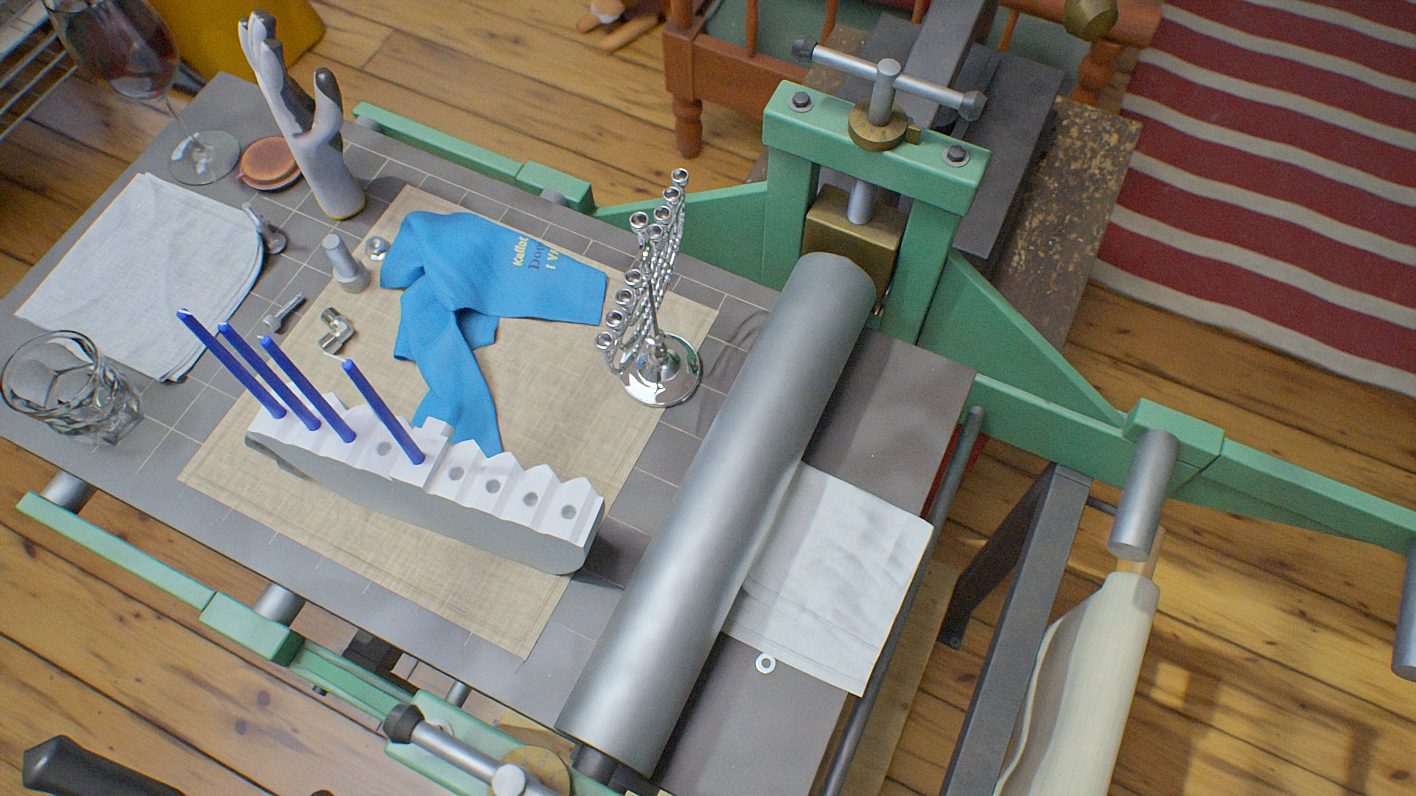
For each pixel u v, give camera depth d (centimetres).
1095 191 129.3
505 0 233.5
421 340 87.7
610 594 78.6
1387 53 220.4
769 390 76.7
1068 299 121.5
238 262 93.7
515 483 69.7
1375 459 176.0
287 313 90.6
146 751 155.0
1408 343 185.4
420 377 88.0
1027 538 99.6
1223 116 212.5
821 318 79.8
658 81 220.5
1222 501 93.2
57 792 58.3
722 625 77.0
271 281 93.2
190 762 154.1
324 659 79.7
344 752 154.4
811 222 83.5
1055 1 137.3
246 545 80.9
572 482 69.2
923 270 83.2
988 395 95.3
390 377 88.0
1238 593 164.3
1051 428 95.1
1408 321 187.7
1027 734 113.7
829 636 76.3
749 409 76.1
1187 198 202.2
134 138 214.8
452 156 104.6
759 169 131.8
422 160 99.9
